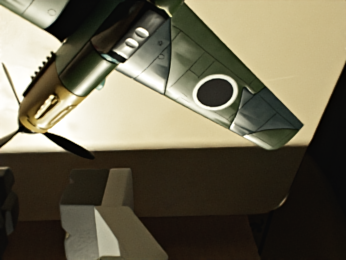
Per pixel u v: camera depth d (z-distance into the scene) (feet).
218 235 1.795
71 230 0.416
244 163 1.513
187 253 1.728
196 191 1.586
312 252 4.486
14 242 1.726
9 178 0.452
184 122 1.367
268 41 1.205
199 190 1.584
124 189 0.418
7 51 1.153
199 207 1.647
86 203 0.404
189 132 1.396
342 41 1.228
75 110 1.298
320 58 1.258
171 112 1.336
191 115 1.351
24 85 1.225
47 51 1.163
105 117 1.325
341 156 5.437
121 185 0.422
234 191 1.605
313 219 4.666
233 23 1.159
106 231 0.386
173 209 1.641
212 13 1.135
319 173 5.162
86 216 0.408
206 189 1.584
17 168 1.429
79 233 0.417
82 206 0.404
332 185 5.786
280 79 1.293
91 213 0.406
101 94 1.269
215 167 1.513
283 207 4.878
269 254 4.686
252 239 1.792
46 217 1.602
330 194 5.091
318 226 4.611
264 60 1.244
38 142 1.366
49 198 1.537
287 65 1.263
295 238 4.640
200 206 1.644
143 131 1.376
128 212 0.393
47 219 1.610
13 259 1.676
